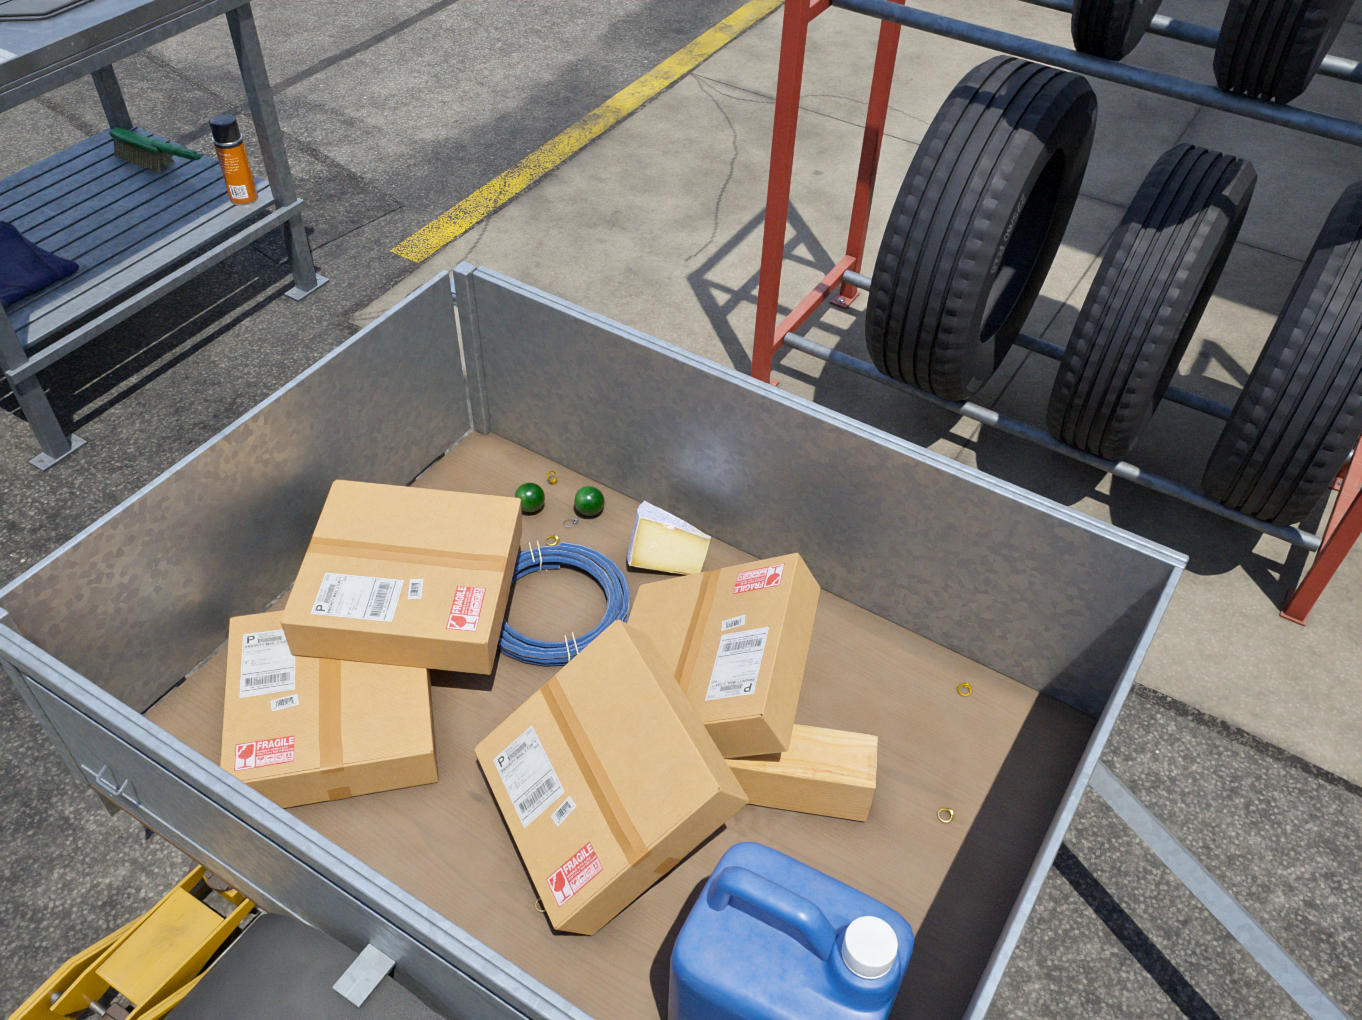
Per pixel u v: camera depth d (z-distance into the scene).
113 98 2.947
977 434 2.678
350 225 3.207
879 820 1.653
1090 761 1.318
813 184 3.411
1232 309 3.029
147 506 1.586
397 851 1.604
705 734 1.533
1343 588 2.382
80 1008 1.688
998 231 2.136
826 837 1.633
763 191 3.379
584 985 1.484
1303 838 1.997
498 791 1.593
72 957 1.677
